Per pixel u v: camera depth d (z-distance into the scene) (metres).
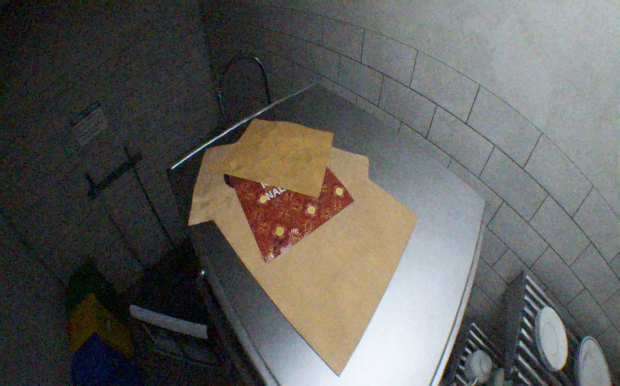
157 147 1.730
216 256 0.347
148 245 2.032
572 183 0.288
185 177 0.457
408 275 0.337
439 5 0.419
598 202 0.227
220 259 0.345
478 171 0.515
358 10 0.601
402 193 0.447
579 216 0.284
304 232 0.376
